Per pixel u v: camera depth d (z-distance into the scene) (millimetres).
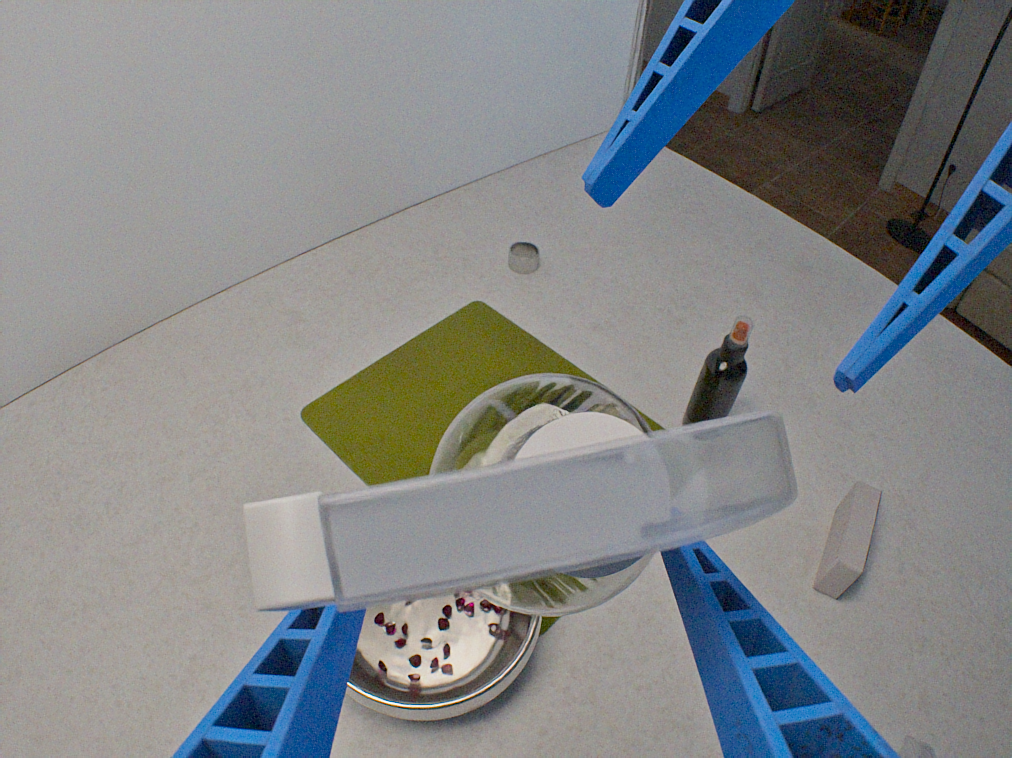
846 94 3956
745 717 91
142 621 575
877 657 582
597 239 1030
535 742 530
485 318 885
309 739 97
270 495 686
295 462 717
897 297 106
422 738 527
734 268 1004
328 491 694
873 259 2560
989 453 771
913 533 684
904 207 2920
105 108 629
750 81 3320
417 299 910
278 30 720
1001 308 2073
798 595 633
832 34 5087
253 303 890
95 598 584
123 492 672
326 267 950
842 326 928
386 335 859
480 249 995
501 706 551
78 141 629
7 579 582
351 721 533
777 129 3363
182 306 871
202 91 703
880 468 749
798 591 636
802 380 845
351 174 942
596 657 586
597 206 1097
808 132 3392
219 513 666
